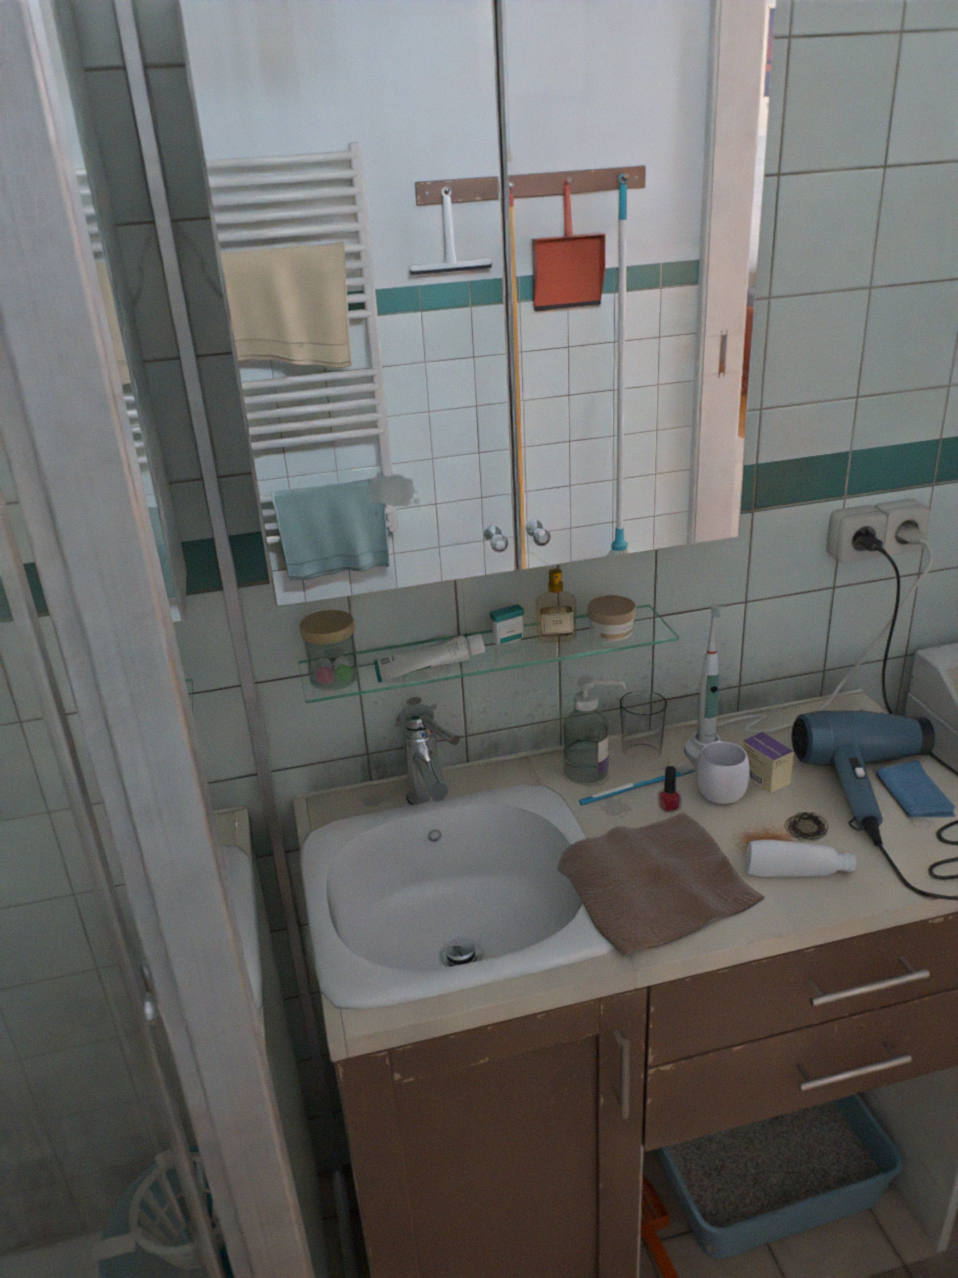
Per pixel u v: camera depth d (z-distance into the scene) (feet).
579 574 4.838
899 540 5.110
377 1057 3.792
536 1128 4.246
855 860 4.276
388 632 4.722
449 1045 3.859
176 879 1.528
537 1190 4.435
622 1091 4.064
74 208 1.117
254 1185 1.867
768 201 4.268
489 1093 4.076
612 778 5.015
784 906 4.188
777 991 4.200
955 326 4.749
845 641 5.423
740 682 5.369
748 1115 4.531
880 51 4.110
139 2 3.433
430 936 4.697
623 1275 4.850
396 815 4.775
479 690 4.987
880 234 4.456
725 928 4.096
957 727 5.157
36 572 4.195
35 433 1.200
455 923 4.761
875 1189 5.739
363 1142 3.981
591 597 4.911
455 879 4.919
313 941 4.103
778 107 4.108
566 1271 4.764
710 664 4.879
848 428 4.849
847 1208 5.773
